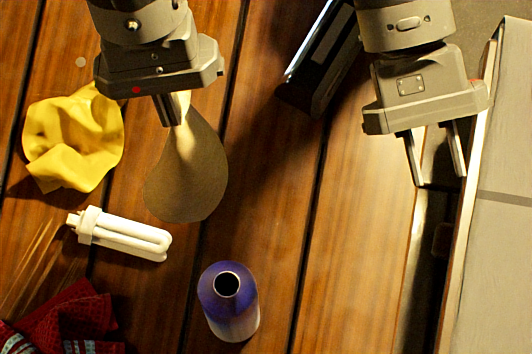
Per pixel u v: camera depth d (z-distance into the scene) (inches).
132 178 75.73
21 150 76.06
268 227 75.20
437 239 103.51
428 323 104.36
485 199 87.37
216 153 64.04
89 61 77.02
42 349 73.13
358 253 74.91
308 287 74.56
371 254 74.89
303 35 77.27
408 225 75.19
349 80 76.76
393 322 74.19
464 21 108.73
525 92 88.28
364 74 76.82
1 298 74.50
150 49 54.75
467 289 86.30
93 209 74.01
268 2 77.64
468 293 86.25
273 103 76.53
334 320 74.22
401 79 55.48
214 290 62.72
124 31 53.26
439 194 106.09
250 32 77.31
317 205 75.43
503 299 86.04
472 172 88.26
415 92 55.59
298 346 73.96
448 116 55.69
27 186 75.67
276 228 75.19
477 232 86.98
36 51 77.14
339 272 74.71
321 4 77.61
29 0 77.72
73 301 73.16
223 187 66.35
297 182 75.67
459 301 86.39
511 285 86.20
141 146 76.08
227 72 76.87
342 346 73.95
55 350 71.66
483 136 88.71
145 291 74.54
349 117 76.36
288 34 77.28
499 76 88.74
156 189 65.18
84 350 72.76
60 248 75.01
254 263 74.82
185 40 54.59
